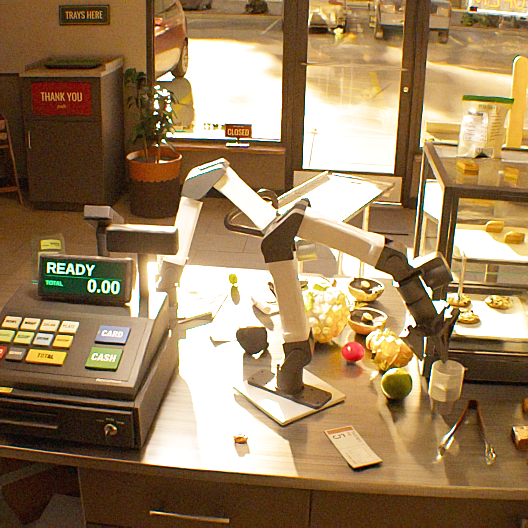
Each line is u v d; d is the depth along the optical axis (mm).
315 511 1566
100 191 5736
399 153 6054
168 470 1539
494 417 1712
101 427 1557
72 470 2155
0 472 2048
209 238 5396
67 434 1575
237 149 5967
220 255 5101
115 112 5856
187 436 1634
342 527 1575
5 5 5851
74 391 1572
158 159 5707
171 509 1608
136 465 1544
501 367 1824
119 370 1600
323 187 3425
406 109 5912
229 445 1607
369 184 3491
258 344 1949
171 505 1603
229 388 1822
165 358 1781
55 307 1771
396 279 1603
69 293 1784
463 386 1841
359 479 1504
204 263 4966
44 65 5587
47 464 2094
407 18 5640
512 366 1820
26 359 1615
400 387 1744
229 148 5974
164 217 5800
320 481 1507
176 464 1540
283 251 1615
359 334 2094
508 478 1499
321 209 3130
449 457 1571
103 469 1560
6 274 4731
